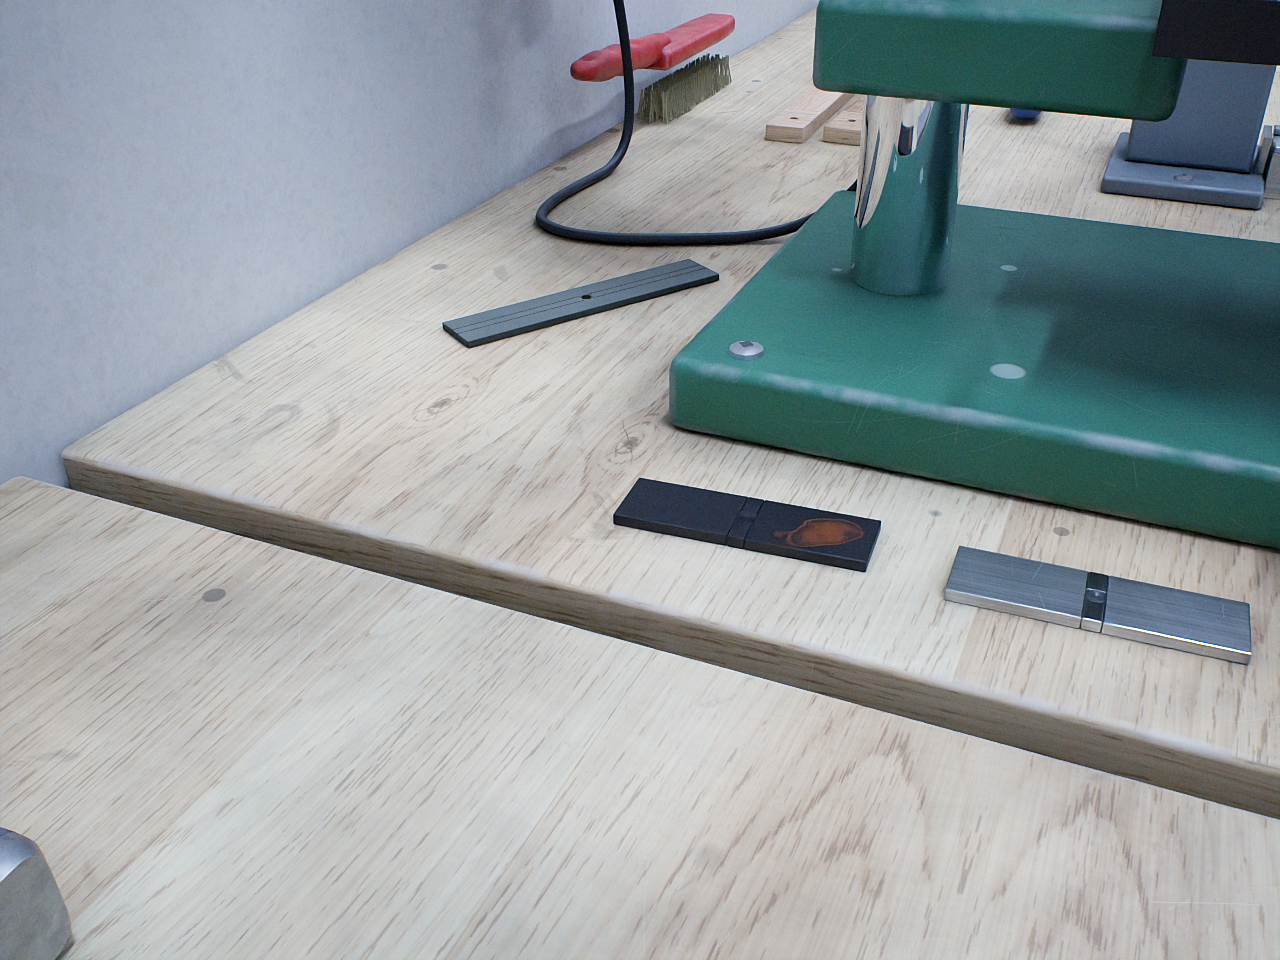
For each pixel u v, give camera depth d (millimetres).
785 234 742
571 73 852
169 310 584
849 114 956
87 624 426
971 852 335
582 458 522
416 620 426
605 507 488
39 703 391
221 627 424
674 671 401
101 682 400
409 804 352
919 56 508
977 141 930
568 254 732
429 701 390
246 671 404
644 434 540
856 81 523
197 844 340
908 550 460
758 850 336
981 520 477
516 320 638
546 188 842
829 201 703
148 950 310
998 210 686
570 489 500
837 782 358
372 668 404
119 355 561
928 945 309
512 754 369
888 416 493
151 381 583
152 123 551
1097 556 456
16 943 291
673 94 985
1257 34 394
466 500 494
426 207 768
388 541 474
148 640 418
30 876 291
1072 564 451
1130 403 485
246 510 500
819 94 1011
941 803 350
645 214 793
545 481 506
